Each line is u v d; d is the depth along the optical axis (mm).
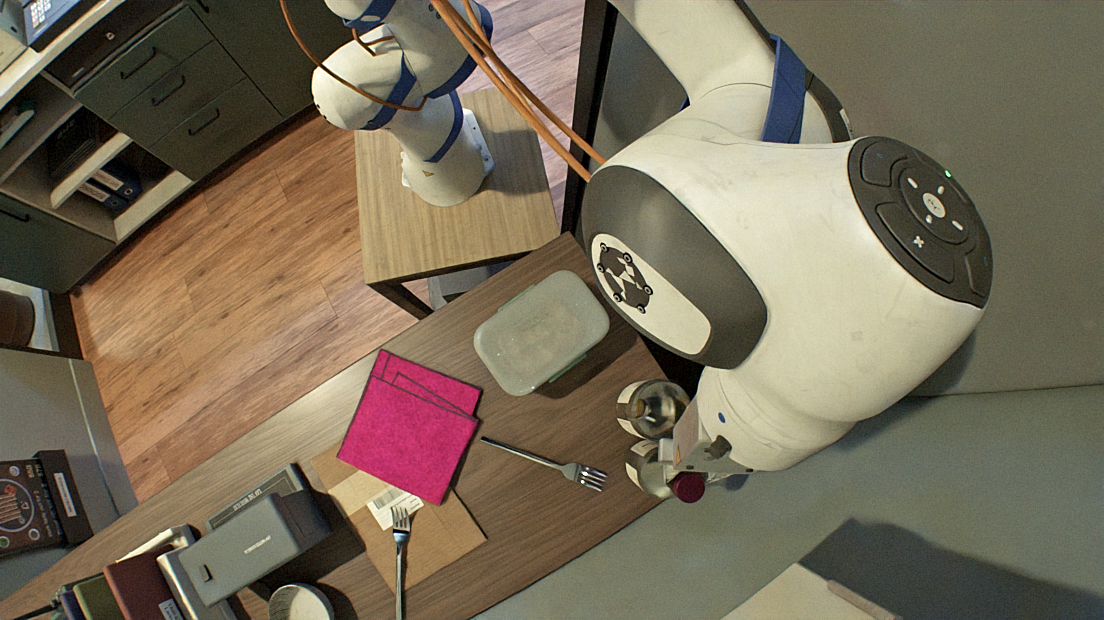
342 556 596
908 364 131
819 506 357
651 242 177
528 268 686
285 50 1308
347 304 1547
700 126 193
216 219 1613
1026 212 206
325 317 1537
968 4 175
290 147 1676
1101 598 106
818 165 140
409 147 679
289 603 568
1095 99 137
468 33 254
